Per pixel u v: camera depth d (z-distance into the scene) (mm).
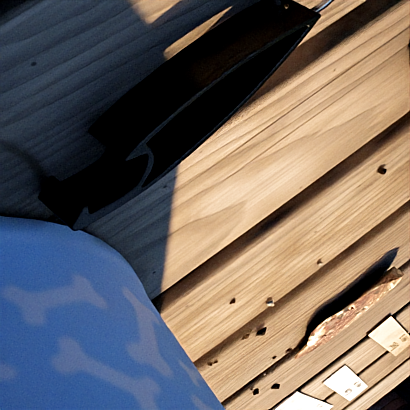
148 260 212
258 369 342
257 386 360
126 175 159
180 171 190
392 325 427
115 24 142
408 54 218
